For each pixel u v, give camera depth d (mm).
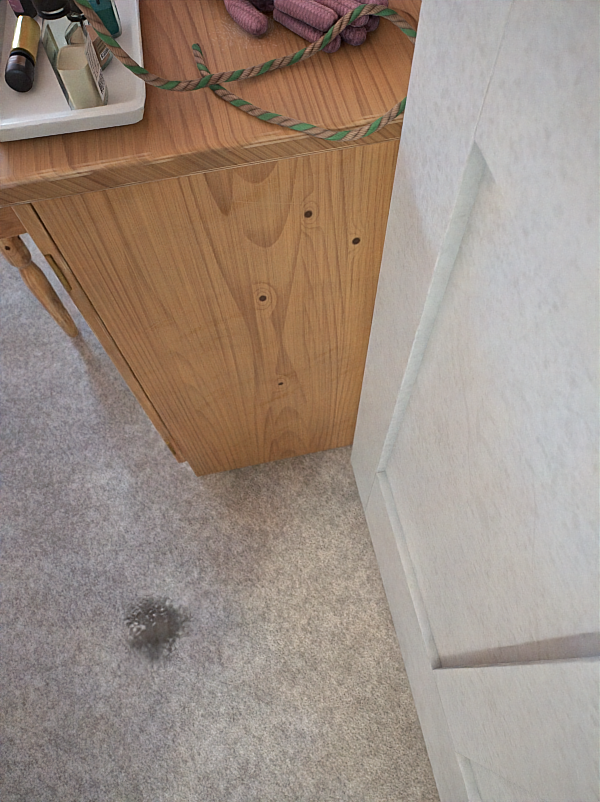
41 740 904
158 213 496
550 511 344
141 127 446
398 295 529
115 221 494
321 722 905
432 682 732
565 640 358
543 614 383
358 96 455
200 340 683
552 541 349
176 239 528
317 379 836
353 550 1023
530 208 272
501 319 358
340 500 1064
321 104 452
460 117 327
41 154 435
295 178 493
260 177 484
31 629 978
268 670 940
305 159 477
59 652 961
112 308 596
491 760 531
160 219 502
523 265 317
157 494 1078
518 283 327
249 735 900
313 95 457
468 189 352
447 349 467
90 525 1056
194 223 515
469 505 490
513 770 471
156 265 553
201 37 495
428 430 570
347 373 839
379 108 448
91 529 1052
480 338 396
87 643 966
